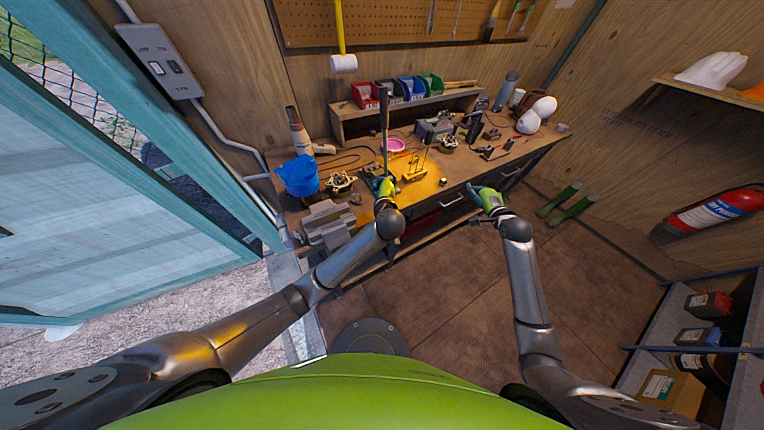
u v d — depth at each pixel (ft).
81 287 3.170
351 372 0.393
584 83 4.945
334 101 2.836
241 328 0.841
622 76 4.392
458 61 3.458
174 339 0.613
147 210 2.610
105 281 3.287
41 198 2.091
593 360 3.920
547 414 0.434
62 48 1.401
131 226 2.663
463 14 2.818
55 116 1.635
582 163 5.594
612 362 3.922
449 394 0.306
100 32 1.433
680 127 4.010
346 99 2.907
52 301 3.099
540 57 4.601
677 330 4.020
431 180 2.687
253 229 3.723
